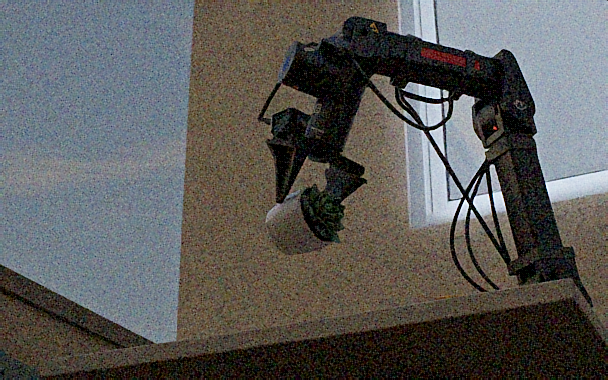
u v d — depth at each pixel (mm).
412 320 1171
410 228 2491
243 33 2967
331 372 1342
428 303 1170
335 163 1462
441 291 2384
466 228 1515
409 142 2597
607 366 1327
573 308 1124
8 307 1878
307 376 1358
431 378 1368
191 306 2677
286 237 1394
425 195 2518
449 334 1202
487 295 1142
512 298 1128
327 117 1422
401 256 2465
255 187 2735
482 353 1270
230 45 2971
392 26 2742
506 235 2366
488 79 1533
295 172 1394
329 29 2833
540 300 1112
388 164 2581
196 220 2778
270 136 2778
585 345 1245
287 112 1484
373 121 2651
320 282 2536
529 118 1511
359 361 1297
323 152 1434
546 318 1153
